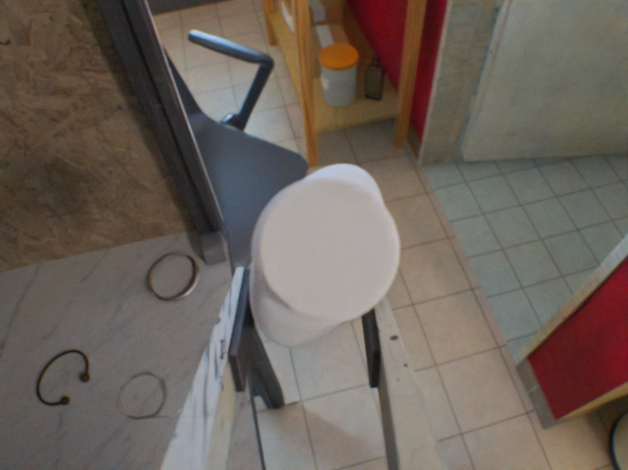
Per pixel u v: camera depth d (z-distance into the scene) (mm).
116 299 559
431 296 1430
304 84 1416
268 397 1146
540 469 1137
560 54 1315
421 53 1470
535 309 1386
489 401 1244
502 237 1534
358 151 1777
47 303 560
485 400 1247
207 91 2022
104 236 580
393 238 72
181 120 425
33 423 478
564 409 1077
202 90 2028
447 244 1530
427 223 1580
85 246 587
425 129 1579
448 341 1347
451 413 1234
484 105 1480
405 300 1427
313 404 1268
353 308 71
